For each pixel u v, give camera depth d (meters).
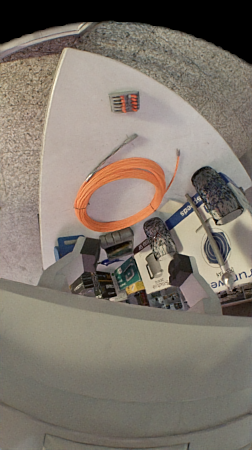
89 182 0.234
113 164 0.210
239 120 0.432
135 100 0.089
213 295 0.071
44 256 0.488
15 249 1.633
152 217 0.450
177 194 0.346
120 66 0.050
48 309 0.055
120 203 0.336
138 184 0.281
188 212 0.398
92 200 0.298
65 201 0.273
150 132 0.156
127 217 0.412
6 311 0.052
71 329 0.051
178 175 0.269
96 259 0.096
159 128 0.148
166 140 0.173
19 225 1.256
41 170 0.181
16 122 0.398
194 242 0.408
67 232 0.394
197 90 0.307
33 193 0.964
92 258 0.086
